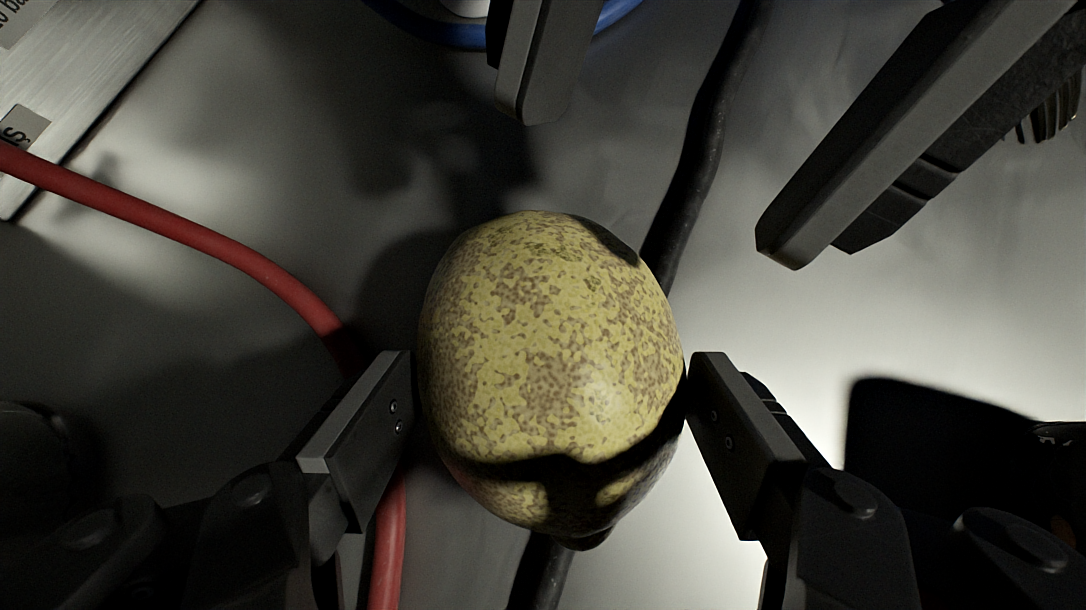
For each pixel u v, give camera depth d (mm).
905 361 135
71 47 169
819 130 162
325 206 166
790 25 178
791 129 163
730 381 79
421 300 151
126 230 168
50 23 161
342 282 155
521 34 59
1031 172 151
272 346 149
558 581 114
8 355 155
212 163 175
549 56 63
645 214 156
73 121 178
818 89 168
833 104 165
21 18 154
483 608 121
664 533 124
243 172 173
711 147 152
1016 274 141
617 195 159
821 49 174
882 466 126
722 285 146
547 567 115
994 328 136
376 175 169
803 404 133
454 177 166
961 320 137
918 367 134
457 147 170
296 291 143
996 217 147
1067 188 149
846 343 137
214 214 168
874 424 130
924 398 131
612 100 172
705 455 85
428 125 174
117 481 139
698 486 127
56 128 174
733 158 161
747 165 159
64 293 161
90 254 166
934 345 135
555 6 57
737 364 138
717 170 160
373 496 75
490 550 126
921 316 138
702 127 166
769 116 165
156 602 51
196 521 56
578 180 162
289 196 168
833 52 173
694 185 148
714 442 80
